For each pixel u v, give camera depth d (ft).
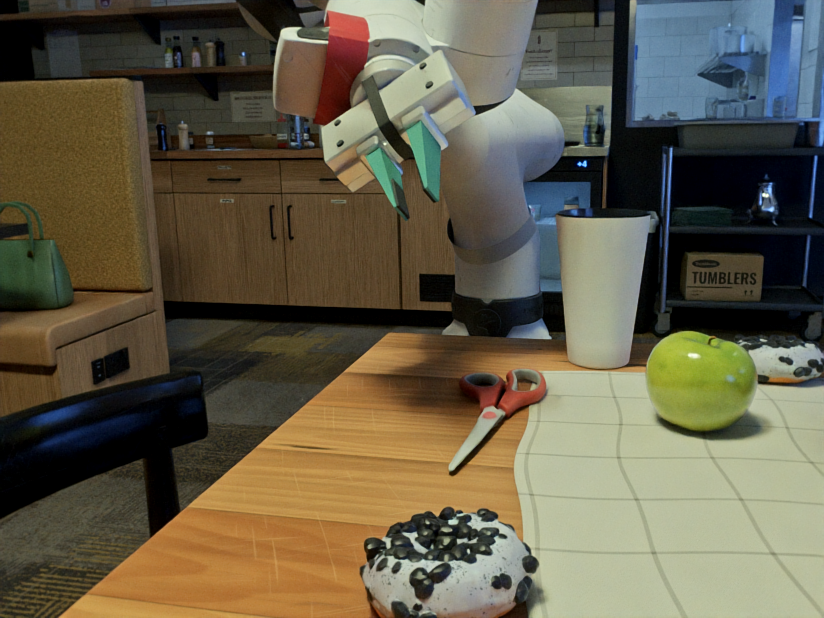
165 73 13.814
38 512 6.676
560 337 12.178
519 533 1.446
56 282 7.979
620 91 13.101
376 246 12.605
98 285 8.805
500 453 1.809
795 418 2.000
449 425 1.987
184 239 13.312
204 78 14.092
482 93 2.254
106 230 8.595
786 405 2.096
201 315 13.849
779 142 11.306
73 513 6.651
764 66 19.088
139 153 8.522
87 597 1.261
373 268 12.696
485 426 1.909
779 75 18.304
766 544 1.393
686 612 1.197
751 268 11.876
